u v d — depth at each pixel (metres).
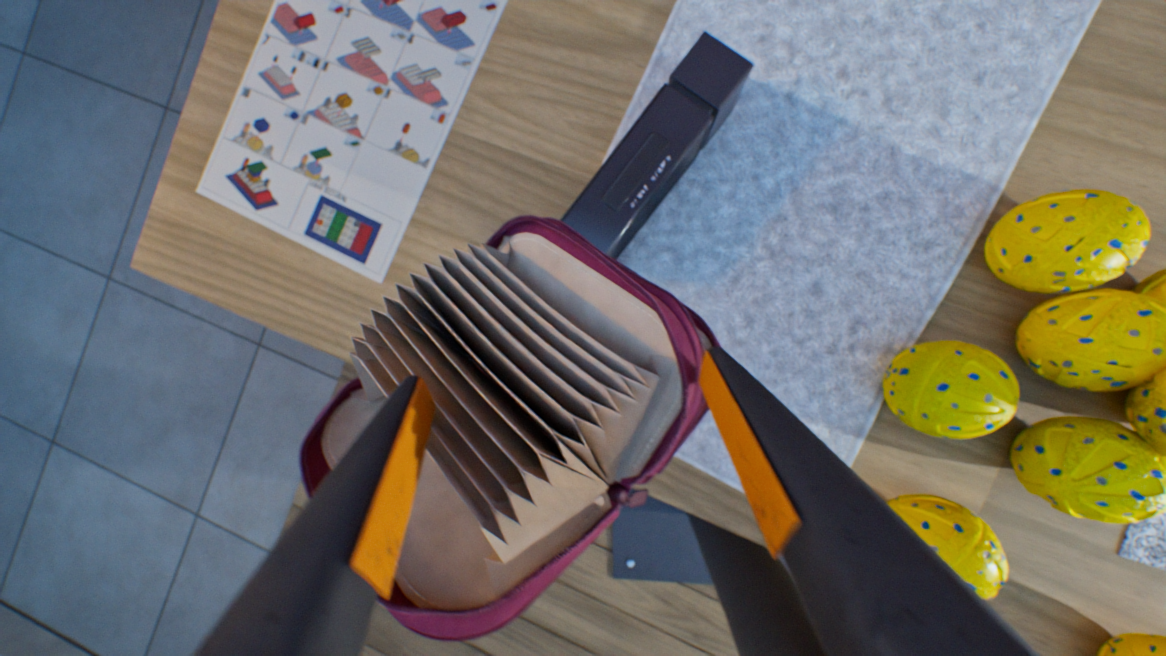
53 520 1.347
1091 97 0.344
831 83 0.365
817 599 0.069
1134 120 0.340
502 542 0.104
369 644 1.205
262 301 0.439
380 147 0.422
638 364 0.134
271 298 0.438
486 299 0.139
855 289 0.363
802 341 0.368
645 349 0.132
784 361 0.370
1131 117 0.341
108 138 1.321
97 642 1.326
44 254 1.351
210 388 1.276
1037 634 0.349
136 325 1.308
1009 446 0.352
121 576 1.315
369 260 0.423
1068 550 0.346
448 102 0.413
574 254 0.146
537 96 0.402
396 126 0.420
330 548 0.073
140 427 1.307
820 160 0.366
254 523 1.257
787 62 0.370
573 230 0.153
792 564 0.077
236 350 1.265
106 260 1.322
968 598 0.061
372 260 0.423
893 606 0.060
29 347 1.358
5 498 1.370
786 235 0.370
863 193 0.362
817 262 0.366
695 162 0.379
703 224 0.379
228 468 1.268
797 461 0.081
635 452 0.140
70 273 1.339
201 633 1.279
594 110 0.395
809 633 0.474
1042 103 0.345
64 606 1.341
